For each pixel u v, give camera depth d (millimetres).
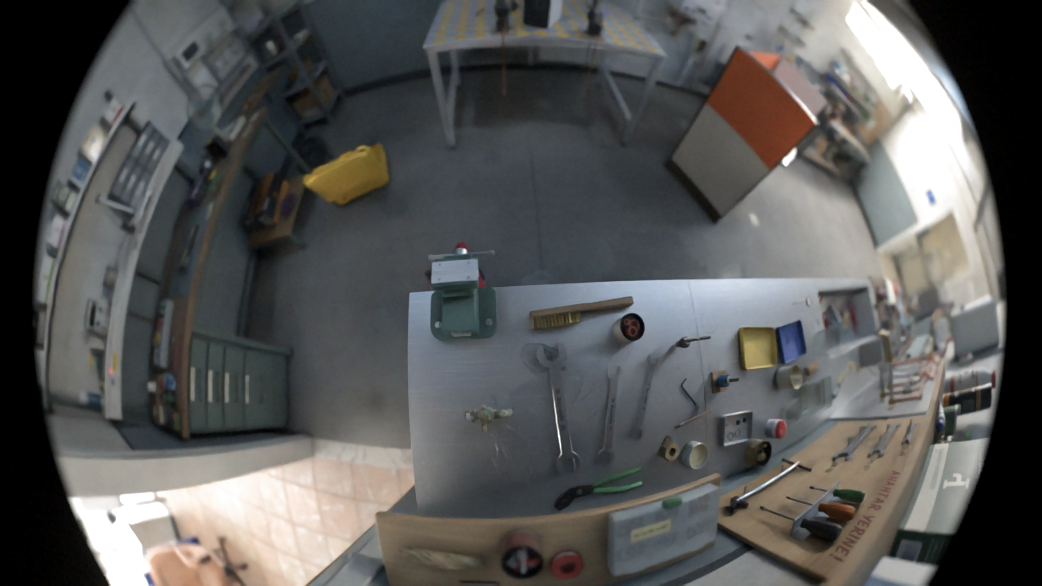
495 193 1819
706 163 1577
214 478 548
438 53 1963
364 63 1854
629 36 1174
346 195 1721
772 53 924
